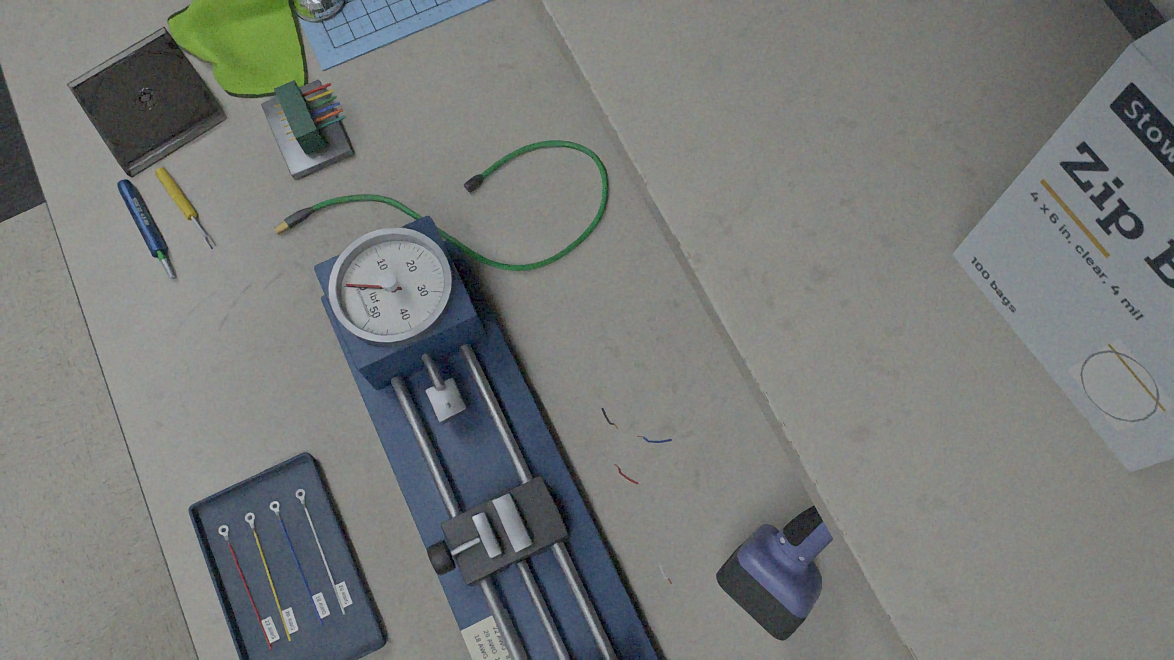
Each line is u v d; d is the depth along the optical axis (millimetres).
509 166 1001
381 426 891
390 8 1064
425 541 857
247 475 907
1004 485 427
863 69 495
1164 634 405
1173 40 299
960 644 407
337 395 929
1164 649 403
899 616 411
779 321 454
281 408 927
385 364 848
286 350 945
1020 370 443
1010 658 404
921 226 467
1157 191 323
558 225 978
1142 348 373
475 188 989
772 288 459
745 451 900
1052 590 412
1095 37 497
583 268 963
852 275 460
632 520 883
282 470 903
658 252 965
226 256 979
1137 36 492
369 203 992
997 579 414
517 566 831
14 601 1724
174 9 1075
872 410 439
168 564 884
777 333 452
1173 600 409
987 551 418
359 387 904
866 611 852
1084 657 403
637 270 960
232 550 880
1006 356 445
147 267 977
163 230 990
